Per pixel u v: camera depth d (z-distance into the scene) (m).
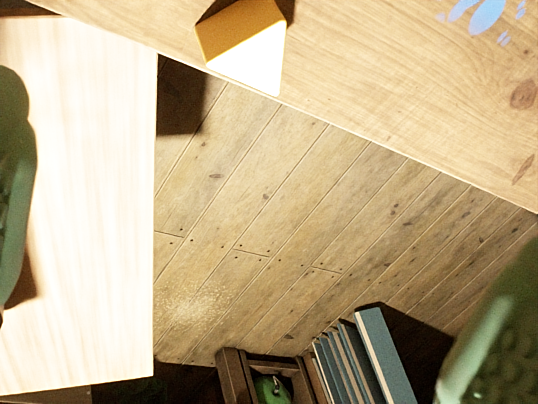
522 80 0.335
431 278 1.930
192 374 1.966
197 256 1.526
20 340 0.665
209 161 1.301
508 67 0.325
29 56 0.422
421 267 1.863
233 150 1.297
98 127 0.485
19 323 0.642
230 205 1.421
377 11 0.276
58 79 0.443
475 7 0.289
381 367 1.758
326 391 1.962
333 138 1.351
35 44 0.417
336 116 0.318
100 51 0.436
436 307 2.090
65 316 0.655
